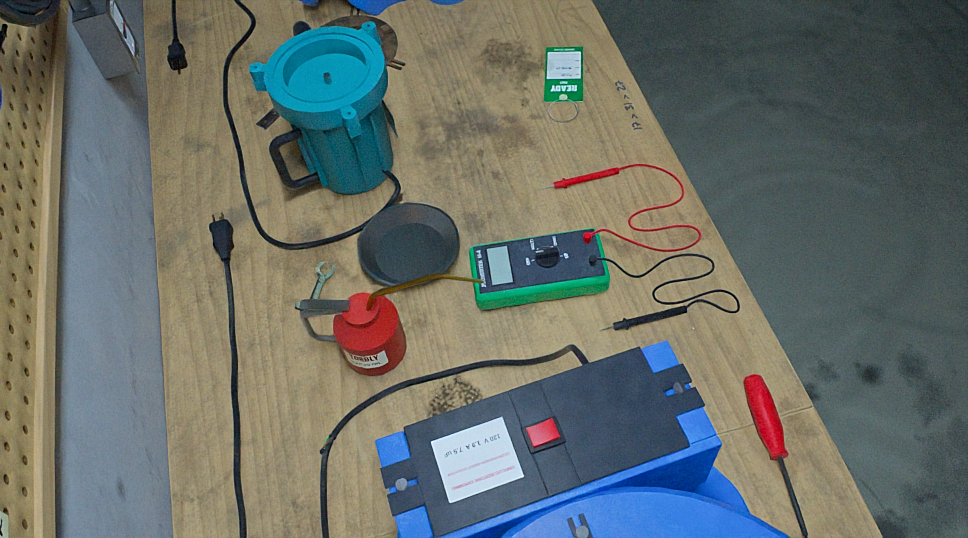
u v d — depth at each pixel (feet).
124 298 3.237
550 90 4.148
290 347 3.442
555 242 3.483
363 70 3.548
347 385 3.324
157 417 3.247
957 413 6.107
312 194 3.894
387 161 3.841
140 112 4.178
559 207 3.743
